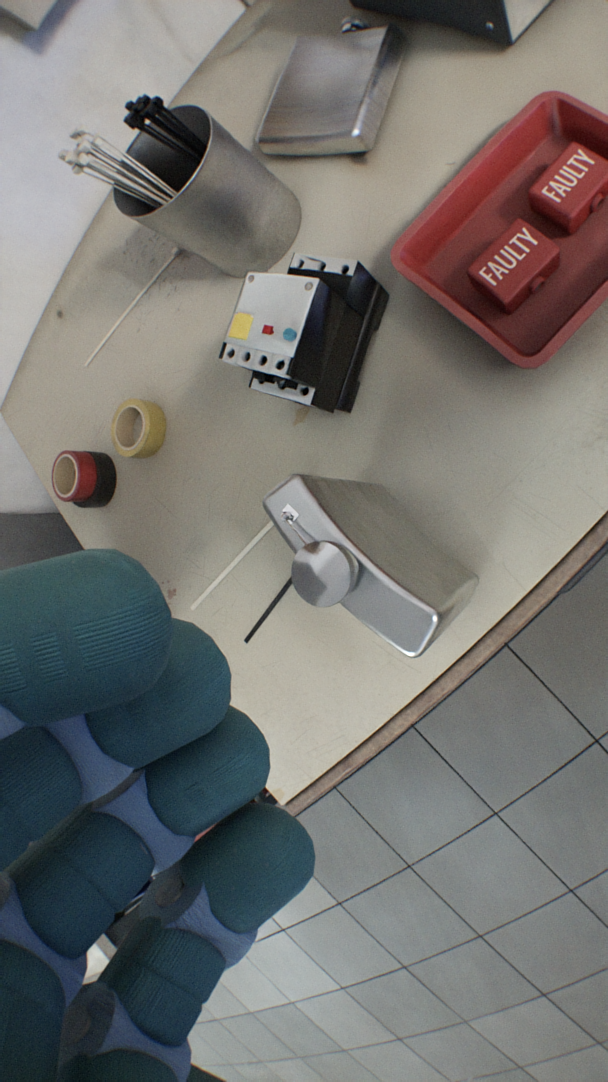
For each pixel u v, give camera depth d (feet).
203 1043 6.342
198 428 1.180
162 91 1.117
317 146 0.913
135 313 1.257
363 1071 4.782
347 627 1.044
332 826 4.581
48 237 1.281
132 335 1.266
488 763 3.820
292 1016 5.213
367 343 0.932
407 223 0.895
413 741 4.117
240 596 1.164
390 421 0.960
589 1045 3.389
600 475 0.790
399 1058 4.493
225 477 1.154
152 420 1.183
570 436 0.808
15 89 0.842
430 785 4.074
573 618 3.439
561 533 0.832
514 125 0.686
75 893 0.167
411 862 4.214
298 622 1.098
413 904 4.239
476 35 0.730
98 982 0.169
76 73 0.912
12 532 1.918
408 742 4.139
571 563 0.827
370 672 1.029
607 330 0.752
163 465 1.243
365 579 0.626
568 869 3.528
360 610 0.633
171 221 0.806
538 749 3.620
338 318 0.800
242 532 1.145
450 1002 4.120
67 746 0.173
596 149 0.685
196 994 0.175
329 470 1.031
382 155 0.896
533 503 0.851
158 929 0.192
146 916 0.205
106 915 0.174
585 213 0.695
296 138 0.906
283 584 1.107
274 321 0.748
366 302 0.869
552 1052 3.580
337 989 4.804
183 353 1.185
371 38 0.780
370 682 1.031
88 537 1.411
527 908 3.707
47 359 1.463
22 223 1.180
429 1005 4.242
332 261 0.805
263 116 1.017
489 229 0.816
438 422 0.917
